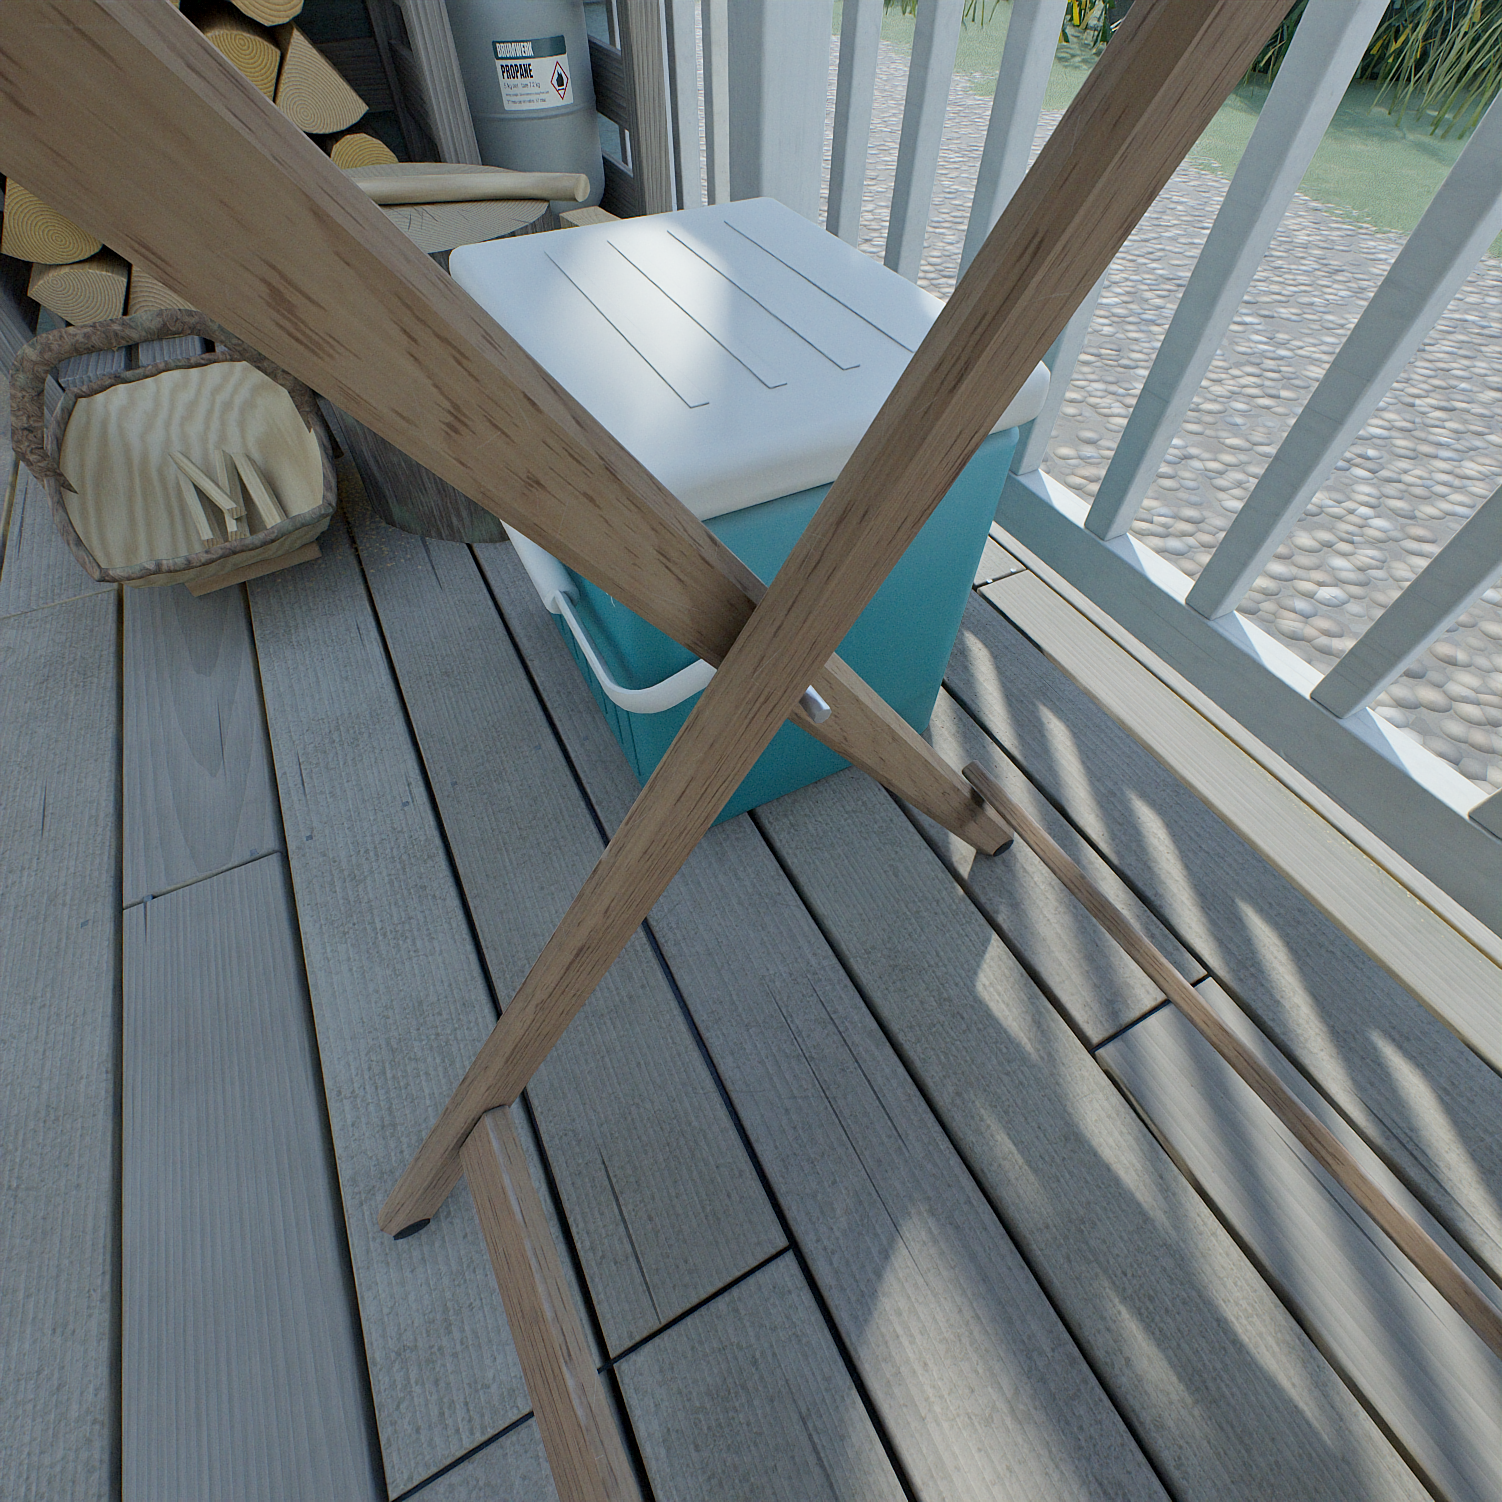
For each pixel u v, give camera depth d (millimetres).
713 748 248
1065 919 588
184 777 667
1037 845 457
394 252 132
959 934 580
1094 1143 489
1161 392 567
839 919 587
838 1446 397
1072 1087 511
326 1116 508
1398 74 2509
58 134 102
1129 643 787
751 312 480
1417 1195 479
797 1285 441
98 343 703
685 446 378
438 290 140
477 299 507
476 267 525
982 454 461
